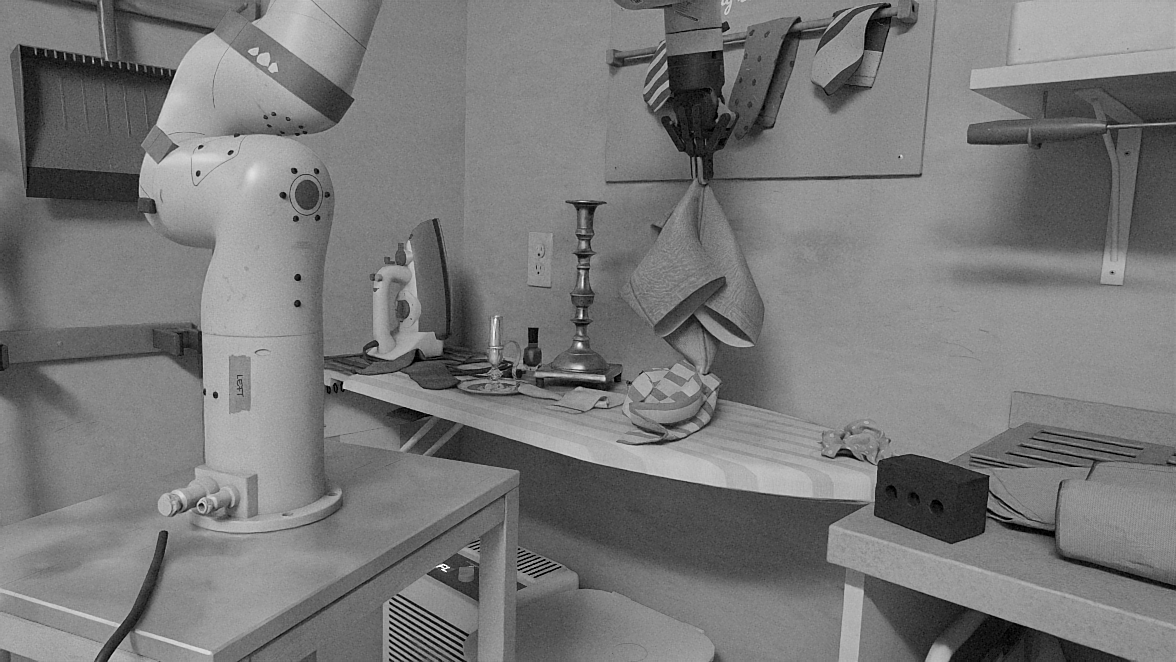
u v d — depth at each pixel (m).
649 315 1.071
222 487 0.638
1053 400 1.031
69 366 1.296
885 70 1.154
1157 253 0.960
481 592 0.817
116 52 1.250
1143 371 0.978
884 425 1.205
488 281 1.807
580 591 1.442
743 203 1.343
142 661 0.479
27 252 1.236
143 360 1.377
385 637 1.616
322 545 0.610
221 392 0.632
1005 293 1.077
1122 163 0.974
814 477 0.913
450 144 1.798
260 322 0.623
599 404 1.189
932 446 1.158
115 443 1.360
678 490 1.481
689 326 1.134
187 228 0.651
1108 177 0.988
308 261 0.642
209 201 0.615
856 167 1.194
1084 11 0.751
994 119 1.071
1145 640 0.532
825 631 1.297
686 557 1.480
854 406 1.235
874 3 1.128
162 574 0.551
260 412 0.633
